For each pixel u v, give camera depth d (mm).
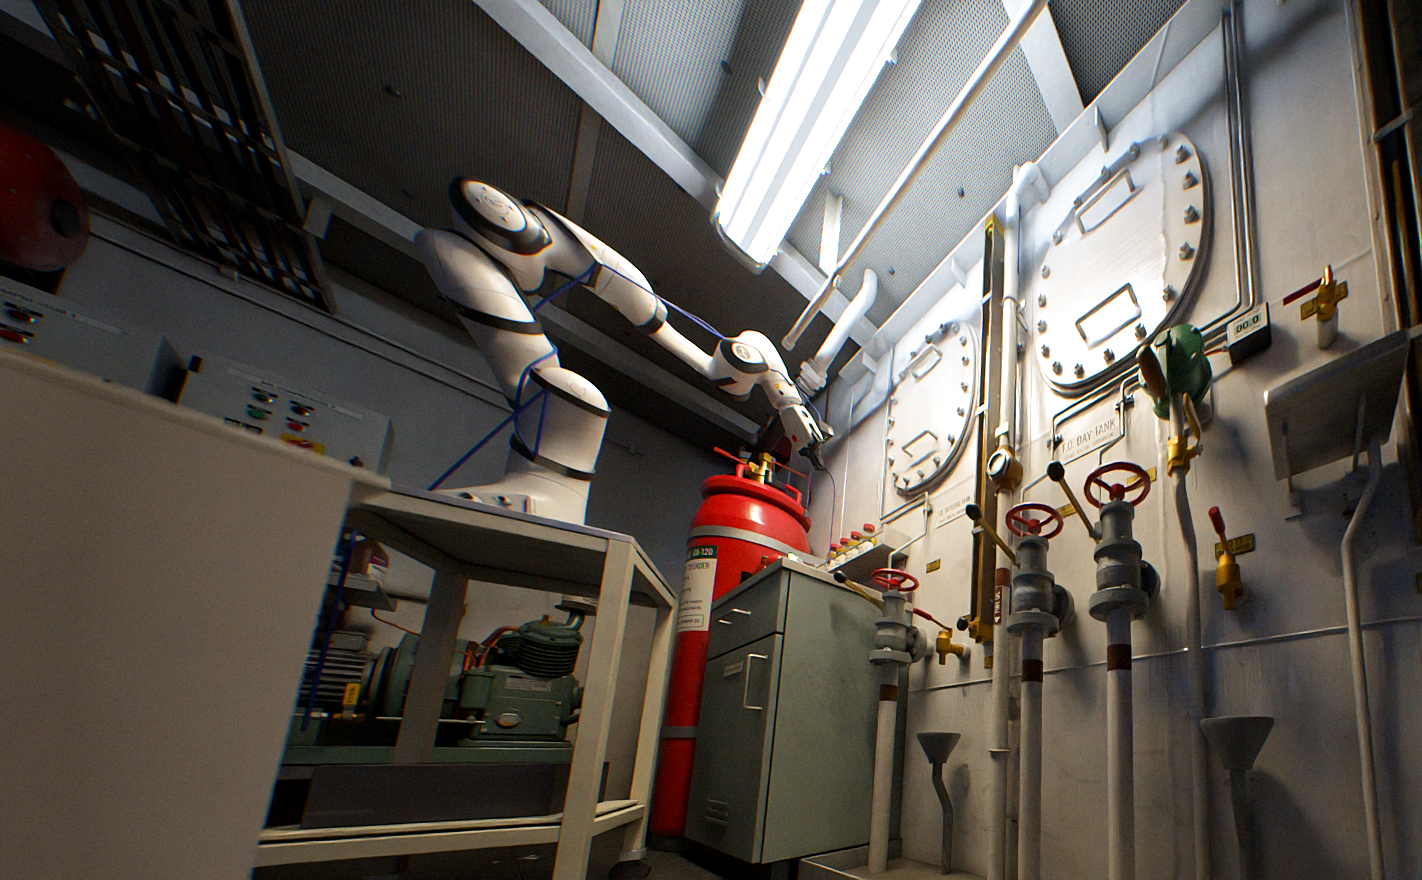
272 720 134
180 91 1004
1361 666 620
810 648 1091
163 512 121
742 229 1227
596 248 890
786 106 999
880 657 1125
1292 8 839
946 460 1322
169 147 1226
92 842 112
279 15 1007
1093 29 1025
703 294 1616
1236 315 816
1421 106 674
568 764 792
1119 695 715
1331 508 696
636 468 2184
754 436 2129
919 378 1475
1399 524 639
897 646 1161
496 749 1497
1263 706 722
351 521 678
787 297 1626
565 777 786
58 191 1089
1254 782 716
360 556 1320
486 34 1033
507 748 1518
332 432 1360
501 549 828
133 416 118
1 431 105
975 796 1110
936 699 1255
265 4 992
